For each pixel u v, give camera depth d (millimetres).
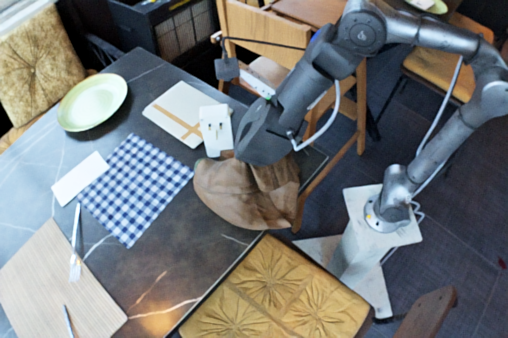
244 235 628
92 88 891
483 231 1357
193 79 894
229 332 757
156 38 1359
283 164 654
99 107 842
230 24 938
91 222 650
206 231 635
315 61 460
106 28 1530
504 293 1164
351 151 1658
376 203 730
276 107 507
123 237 629
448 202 1463
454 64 1330
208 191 626
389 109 1827
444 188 1510
